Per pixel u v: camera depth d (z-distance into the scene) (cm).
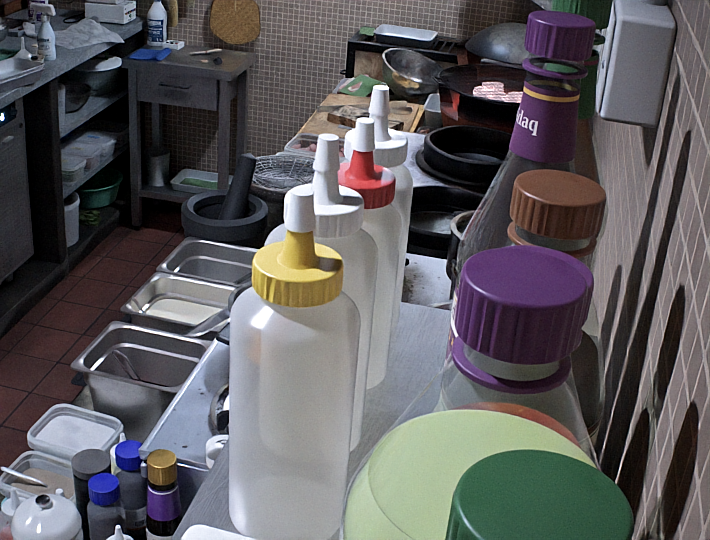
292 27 410.3
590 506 17.0
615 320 68.2
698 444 33.4
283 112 428.5
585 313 33.7
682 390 38.3
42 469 165.1
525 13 386.2
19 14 416.7
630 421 51.6
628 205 72.3
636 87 59.7
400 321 77.6
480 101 286.1
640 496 43.6
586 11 51.5
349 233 55.4
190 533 53.5
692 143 46.0
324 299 48.2
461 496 17.0
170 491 141.6
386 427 65.1
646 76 59.2
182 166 451.5
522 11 386.0
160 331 185.8
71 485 162.2
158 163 424.8
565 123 47.1
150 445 147.5
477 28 393.3
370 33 390.9
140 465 148.3
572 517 16.7
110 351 185.7
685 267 42.6
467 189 256.3
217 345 174.2
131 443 154.0
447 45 392.6
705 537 29.5
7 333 351.3
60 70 351.4
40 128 359.7
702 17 48.1
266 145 437.4
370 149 62.3
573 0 51.5
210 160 446.9
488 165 256.5
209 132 440.7
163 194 424.4
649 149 64.0
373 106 68.8
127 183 455.1
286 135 433.1
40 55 351.1
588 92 54.0
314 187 55.4
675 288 44.4
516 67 323.7
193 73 392.7
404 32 392.2
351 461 61.6
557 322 23.8
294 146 302.1
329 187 55.1
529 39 45.9
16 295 360.8
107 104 410.1
